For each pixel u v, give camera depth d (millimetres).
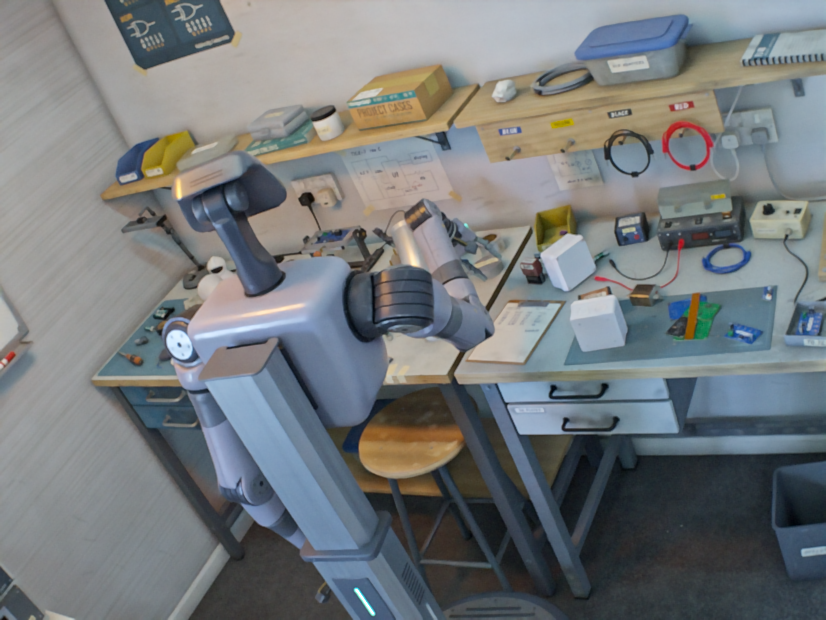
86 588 2712
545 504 2312
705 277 2018
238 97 2673
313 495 1620
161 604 2967
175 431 3100
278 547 3197
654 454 2875
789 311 1808
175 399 2628
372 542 1684
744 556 2403
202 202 1533
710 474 2708
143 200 3043
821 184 2093
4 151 2573
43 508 2612
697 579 2409
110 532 2821
